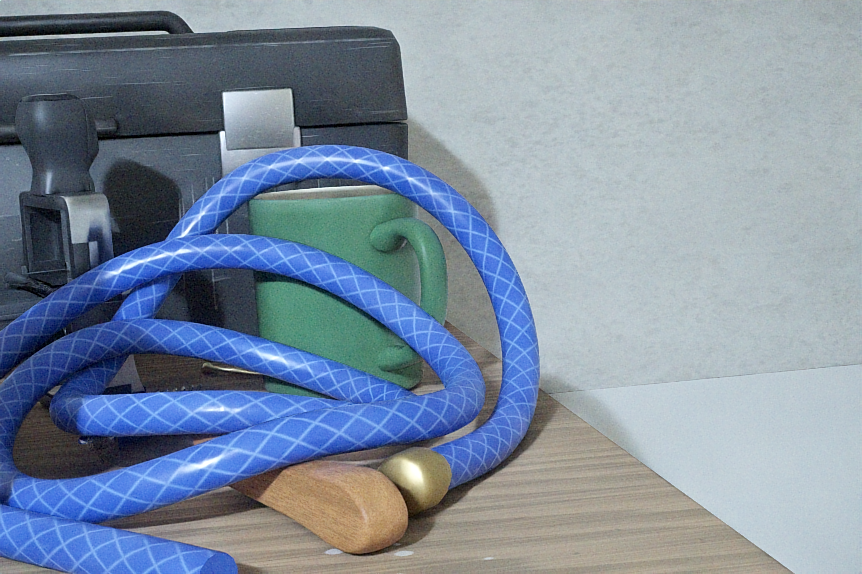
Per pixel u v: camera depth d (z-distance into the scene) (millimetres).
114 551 391
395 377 629
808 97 1115
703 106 1098
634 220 1099
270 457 431
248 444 430
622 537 420
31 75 738
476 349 738
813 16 1106
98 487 435
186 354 602
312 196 681
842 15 1111
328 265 592
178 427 481
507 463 510
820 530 1136
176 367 731
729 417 1128
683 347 1122
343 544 413
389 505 406
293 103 767
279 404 480
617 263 1101
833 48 1113
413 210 634
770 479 1131
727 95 1101
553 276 1092
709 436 1124
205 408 478
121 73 747
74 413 505
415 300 639
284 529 445
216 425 479
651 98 1088
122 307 612
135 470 433
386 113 778
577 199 1087
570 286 1096
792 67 1108
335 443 439
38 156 644
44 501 444
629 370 1115
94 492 435
